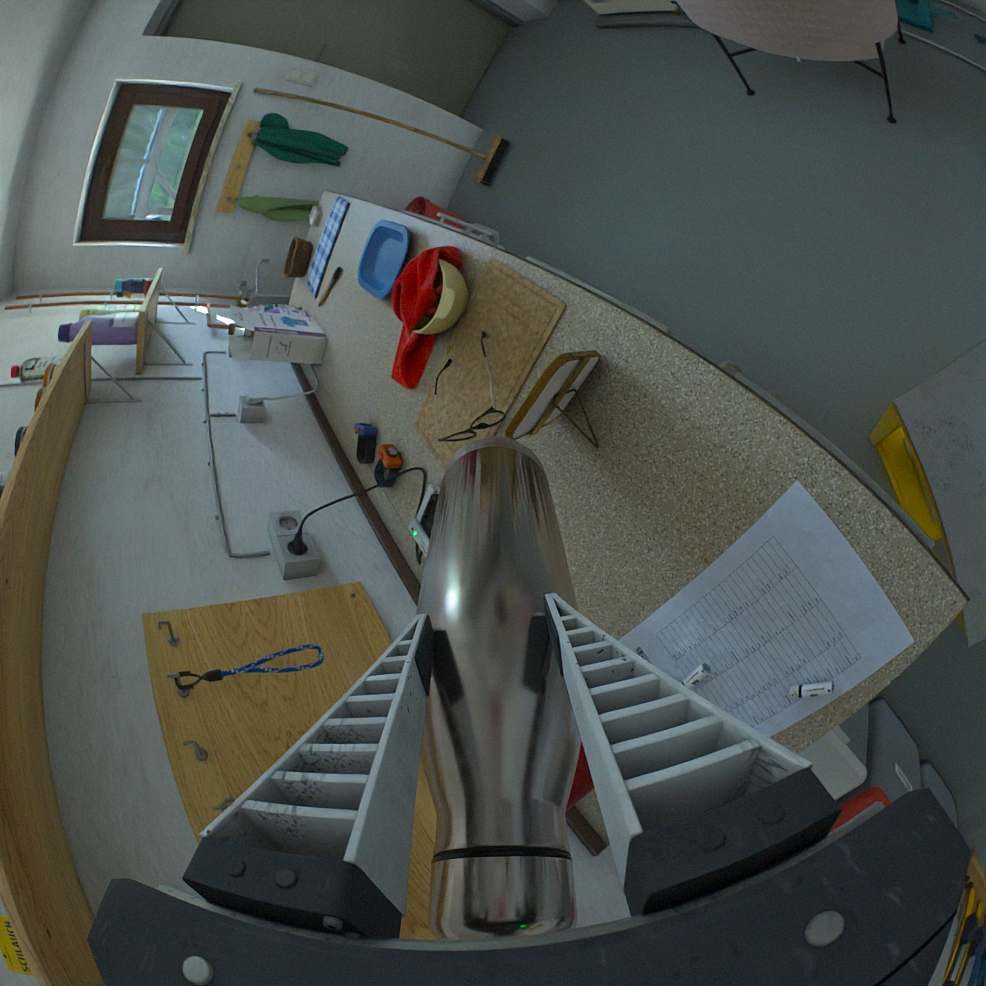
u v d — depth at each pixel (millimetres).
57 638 387
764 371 1081
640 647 485
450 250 659
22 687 253
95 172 963
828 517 320
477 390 678
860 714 661
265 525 802
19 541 340
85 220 1091
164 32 683
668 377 443
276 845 66
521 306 595
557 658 135
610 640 118
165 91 910
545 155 1602
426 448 803
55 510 525
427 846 437
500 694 133
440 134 1807
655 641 470
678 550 447
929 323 657
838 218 796
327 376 1188
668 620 457
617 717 84
